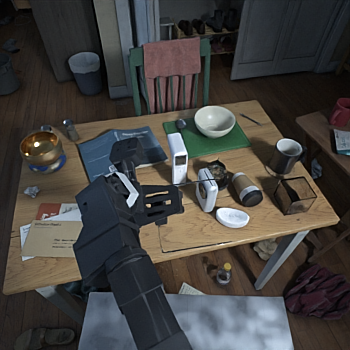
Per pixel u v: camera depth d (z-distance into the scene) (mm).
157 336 238
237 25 2617
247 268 1483
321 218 829
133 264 276
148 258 281
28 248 756
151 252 756
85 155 968
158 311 251
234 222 788
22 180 914
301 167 958
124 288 262
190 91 1492
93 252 292
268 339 617
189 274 1460
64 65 2503
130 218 336
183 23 2479
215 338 618
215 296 676
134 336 238
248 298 673
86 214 320
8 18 3473
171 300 669
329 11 2334
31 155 936
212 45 2703
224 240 780
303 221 822
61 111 2331
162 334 239
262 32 2342
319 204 861
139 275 269
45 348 1242
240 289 1414
